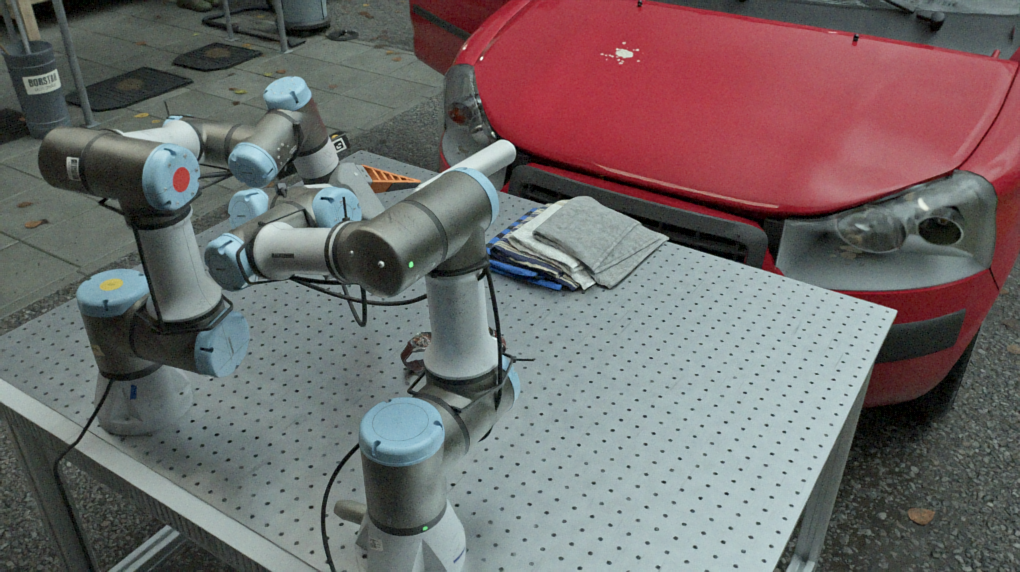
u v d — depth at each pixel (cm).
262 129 116.7
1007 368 262.3
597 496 110.7
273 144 116.0
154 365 118.7
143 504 114.3
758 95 208.1
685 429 121.3
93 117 425.8
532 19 255.5
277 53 509.3
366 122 422.1
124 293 112.5
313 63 494.9
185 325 107.0
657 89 215.1
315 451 117.4
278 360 134.1
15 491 218.9
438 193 87.4
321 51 513.1
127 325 111.4
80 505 215.0
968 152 191.0
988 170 187.6
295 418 122.9
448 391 97.6
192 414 123.6
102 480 118.6
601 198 203.0
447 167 240.3
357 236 81.7
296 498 110.6
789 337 139.7
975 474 225.2
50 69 391.5
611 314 144.9
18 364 133.1
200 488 111.7
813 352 136.4
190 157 98.8
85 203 349.8
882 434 237.6
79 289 113.3
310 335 139.6
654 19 240.8
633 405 125.6
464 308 93.7
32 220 337.7
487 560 102.2
